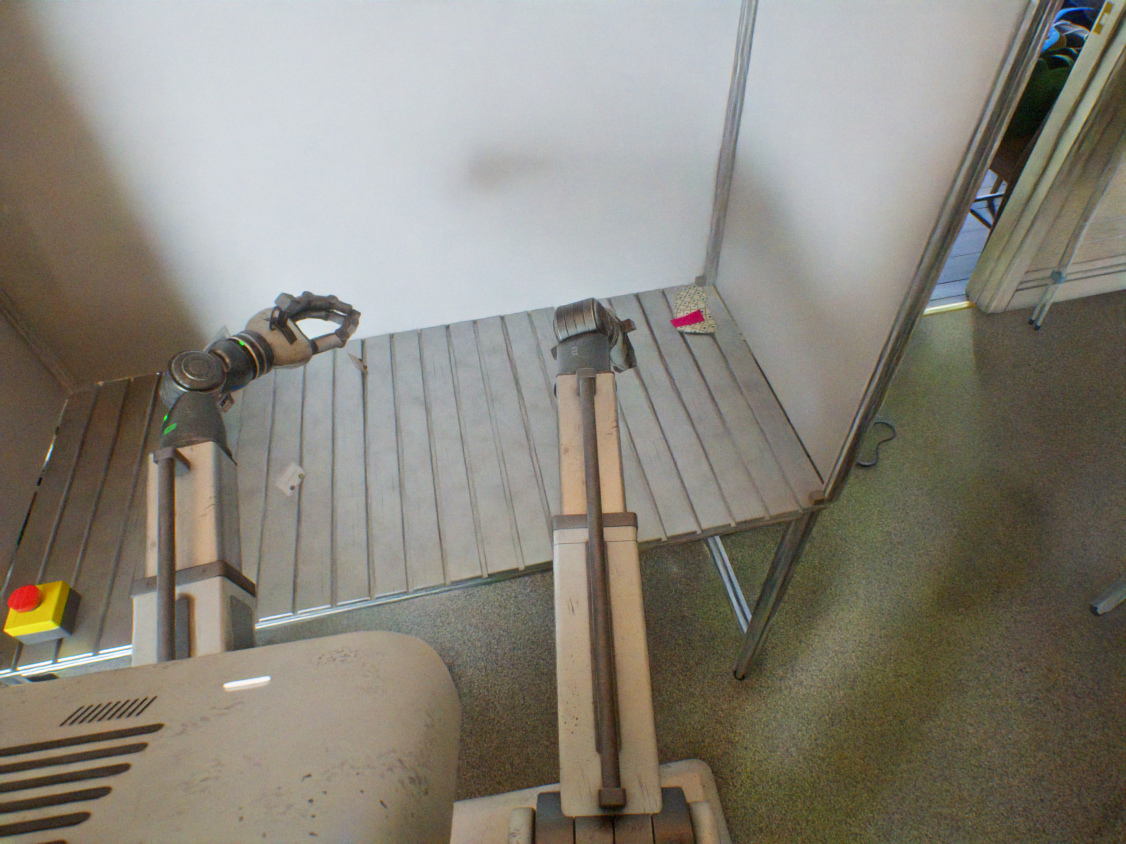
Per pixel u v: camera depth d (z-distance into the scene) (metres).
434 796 0.161
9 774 0.158
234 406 1.359
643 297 1.524
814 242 1.079
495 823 0.730
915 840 1.540
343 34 1.043
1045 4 0.597
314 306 0.979
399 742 0.164
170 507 0.676
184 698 0.184
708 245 1.478
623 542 0.707
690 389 1.343
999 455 2.211
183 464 0.717
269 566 1.127
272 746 0.156
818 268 1.081
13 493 1.185
